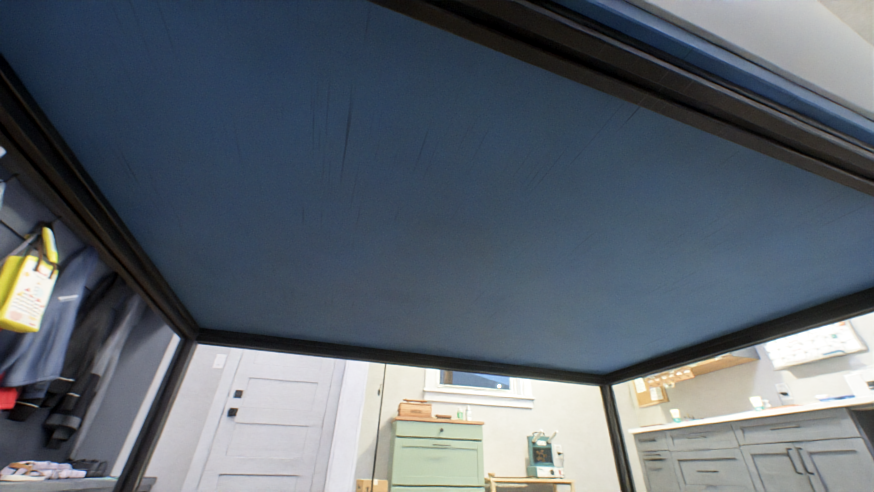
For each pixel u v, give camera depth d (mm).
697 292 660
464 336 891
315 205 464
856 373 2112
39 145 350
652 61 266
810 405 2099
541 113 341
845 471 1938
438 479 2881
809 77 352
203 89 326
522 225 493
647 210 461
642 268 589
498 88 320
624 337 877
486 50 291
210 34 284
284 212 478
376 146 379
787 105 329
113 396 2767
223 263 598
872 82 475
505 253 556
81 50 297
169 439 2748
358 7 266
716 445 2599
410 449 2939
